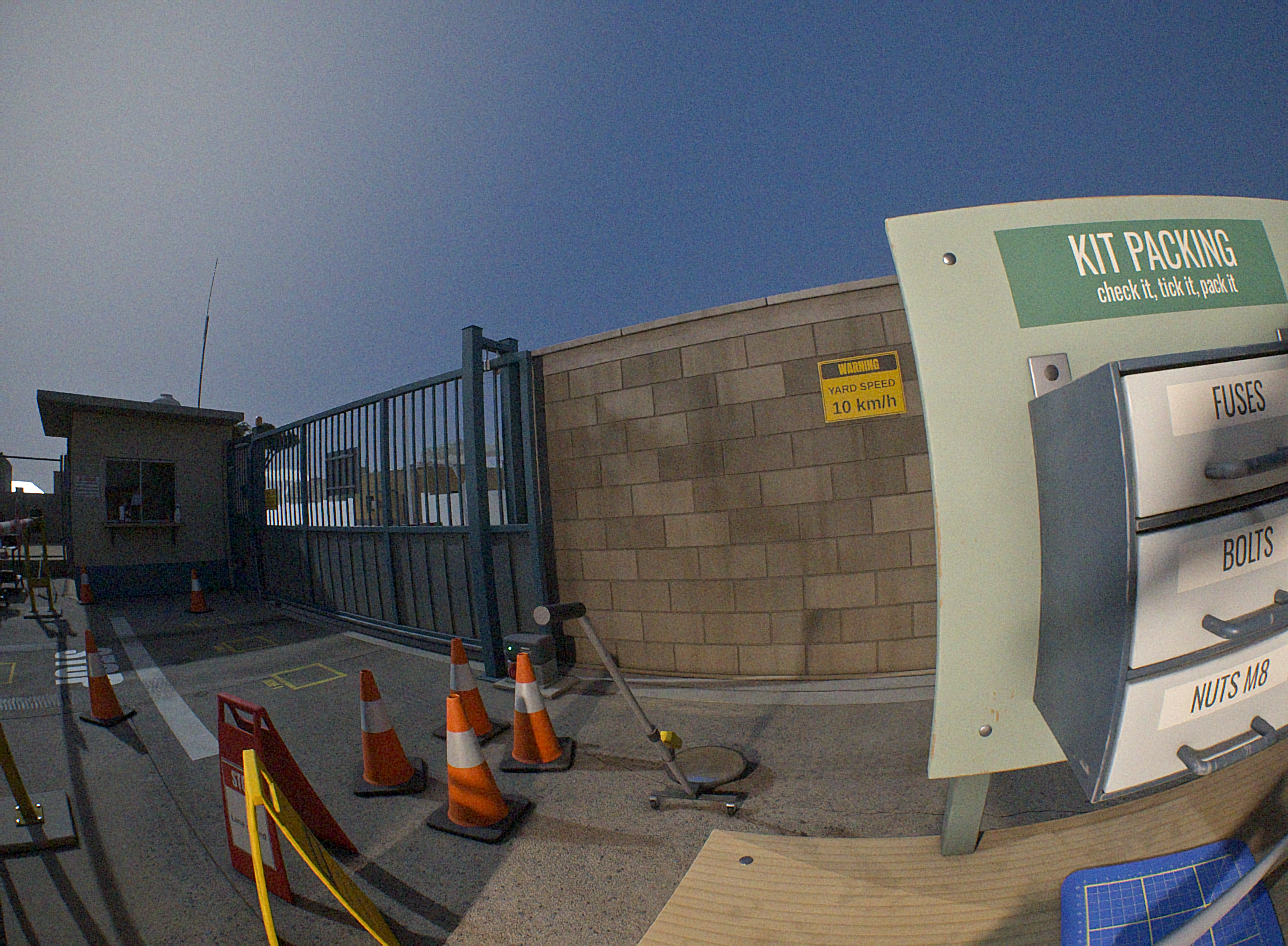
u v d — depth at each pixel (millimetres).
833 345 2642
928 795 1209
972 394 289
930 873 250
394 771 1527
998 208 281
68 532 4585
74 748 904
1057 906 153
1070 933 120
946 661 282
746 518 2793
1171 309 216
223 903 597
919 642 2314
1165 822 160
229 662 2650
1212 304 196
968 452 289
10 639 1527
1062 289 260
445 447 3489
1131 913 101
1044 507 252
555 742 1872
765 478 2762
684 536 2941
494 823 1317
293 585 4516
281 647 3219
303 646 3326
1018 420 274
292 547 4543
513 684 2730
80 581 3414
